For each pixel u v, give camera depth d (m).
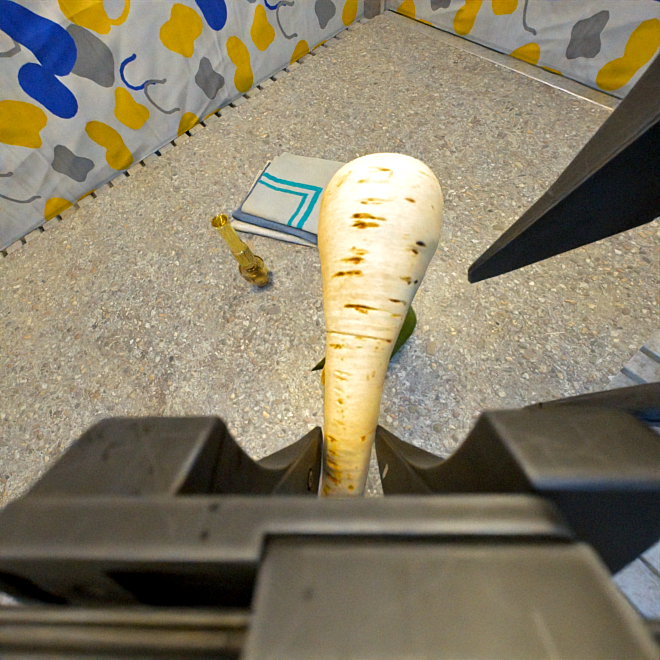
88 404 0.365
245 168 0.495
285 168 0.465
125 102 0.473
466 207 0.405
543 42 0.476
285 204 0.434
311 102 0.540
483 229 0.387
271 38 0.547
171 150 0.540
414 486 0.068
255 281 0.367
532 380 0.309
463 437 0.297
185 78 0.503
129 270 0.441
